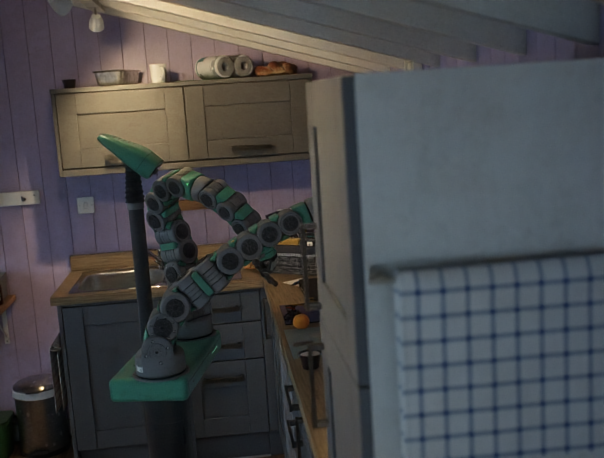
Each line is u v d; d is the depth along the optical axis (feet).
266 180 14.519
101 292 12.559
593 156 4.473
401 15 6.763
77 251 14.354
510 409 4.418
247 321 12.897
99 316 12.599
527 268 4.328
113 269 14.211
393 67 10.906
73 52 13.847
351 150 4.334
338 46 10.660
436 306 4.281
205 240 14.563
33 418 13.801
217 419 13.045
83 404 12.780
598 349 4.423
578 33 5.599
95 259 14.348
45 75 13.855
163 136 13.219
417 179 4.389
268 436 13.403
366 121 4.313
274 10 7.935
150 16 11.624
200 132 13.249
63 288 13.012
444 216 4.435
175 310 8.744
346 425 5.315
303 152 13.537
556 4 5.553
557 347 4.396
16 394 13.814
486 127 4.386
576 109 4.423
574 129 4.439
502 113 4.383
